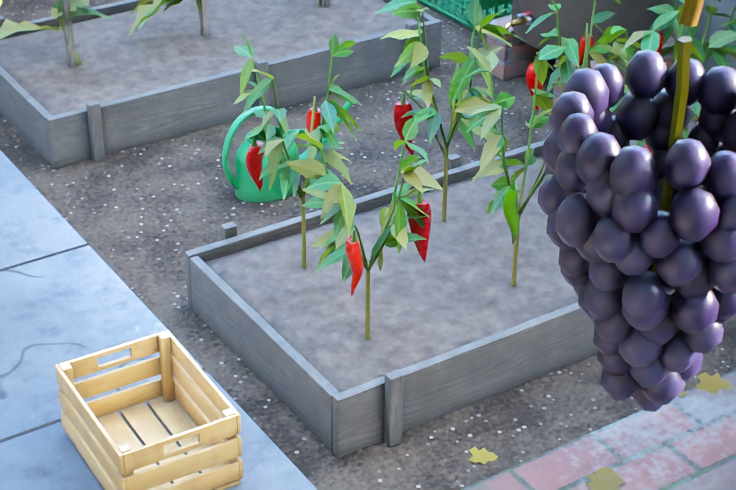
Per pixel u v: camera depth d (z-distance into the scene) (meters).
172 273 4.346
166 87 5.001
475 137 5.103
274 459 3.632
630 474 3.597
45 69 5.176
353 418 3.598
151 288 4.277
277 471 3.593
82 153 4.911
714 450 3.677
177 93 5.011
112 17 5.573
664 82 0.583
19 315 4.153
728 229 0.527
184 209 4.664
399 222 3.542
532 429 3.741
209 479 3.489
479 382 3.799
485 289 4.006
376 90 5.413
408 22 5.419
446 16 6.002
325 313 3.901
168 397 3.795
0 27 5.419
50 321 4.129
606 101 0.571
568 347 3.937
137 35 5.434
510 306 3.939
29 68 5.181
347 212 3.441
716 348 4.049
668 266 0.537
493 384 3.834
